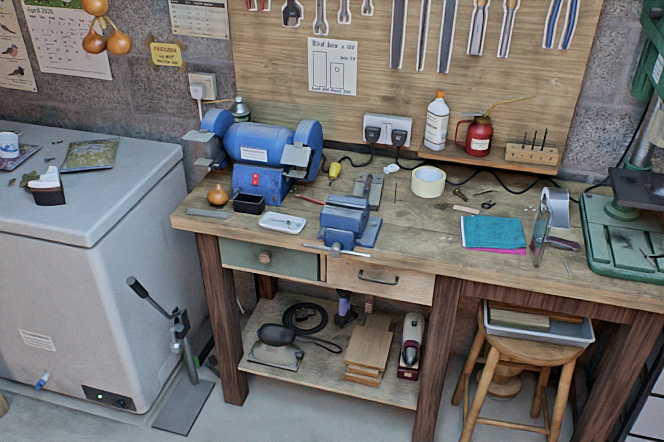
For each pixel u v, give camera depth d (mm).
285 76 1718
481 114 1558
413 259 1399
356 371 1870
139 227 1767
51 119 2147
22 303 1799
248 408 2060
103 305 1687
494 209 1571
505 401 2090
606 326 2000
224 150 1607
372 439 1958
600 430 1636
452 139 1688
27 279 1716
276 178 1558
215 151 1575
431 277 1480
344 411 2052
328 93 1712
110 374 1898
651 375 1589
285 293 2252
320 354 1992
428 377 1703
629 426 1721
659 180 1337
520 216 1543
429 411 1793
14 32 1959
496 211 1563
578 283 1317
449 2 1448
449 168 1758
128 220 1701
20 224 1570
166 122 2008
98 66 1943
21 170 1795
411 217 1536
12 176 1764
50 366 1978
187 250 2115
